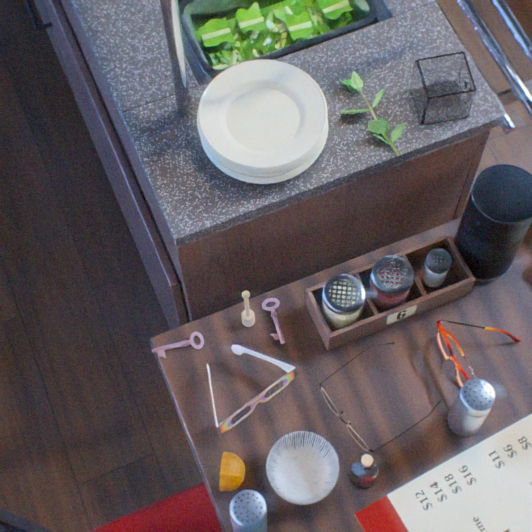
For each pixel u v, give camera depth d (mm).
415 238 1689
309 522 1485
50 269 2504
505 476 1510
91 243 2535
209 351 1604
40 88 2743
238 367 1591
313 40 1736
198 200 1599
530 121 2681
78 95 2351
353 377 1582
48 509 2247
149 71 1709
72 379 2378
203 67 1713
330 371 1587
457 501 1495
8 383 2376
